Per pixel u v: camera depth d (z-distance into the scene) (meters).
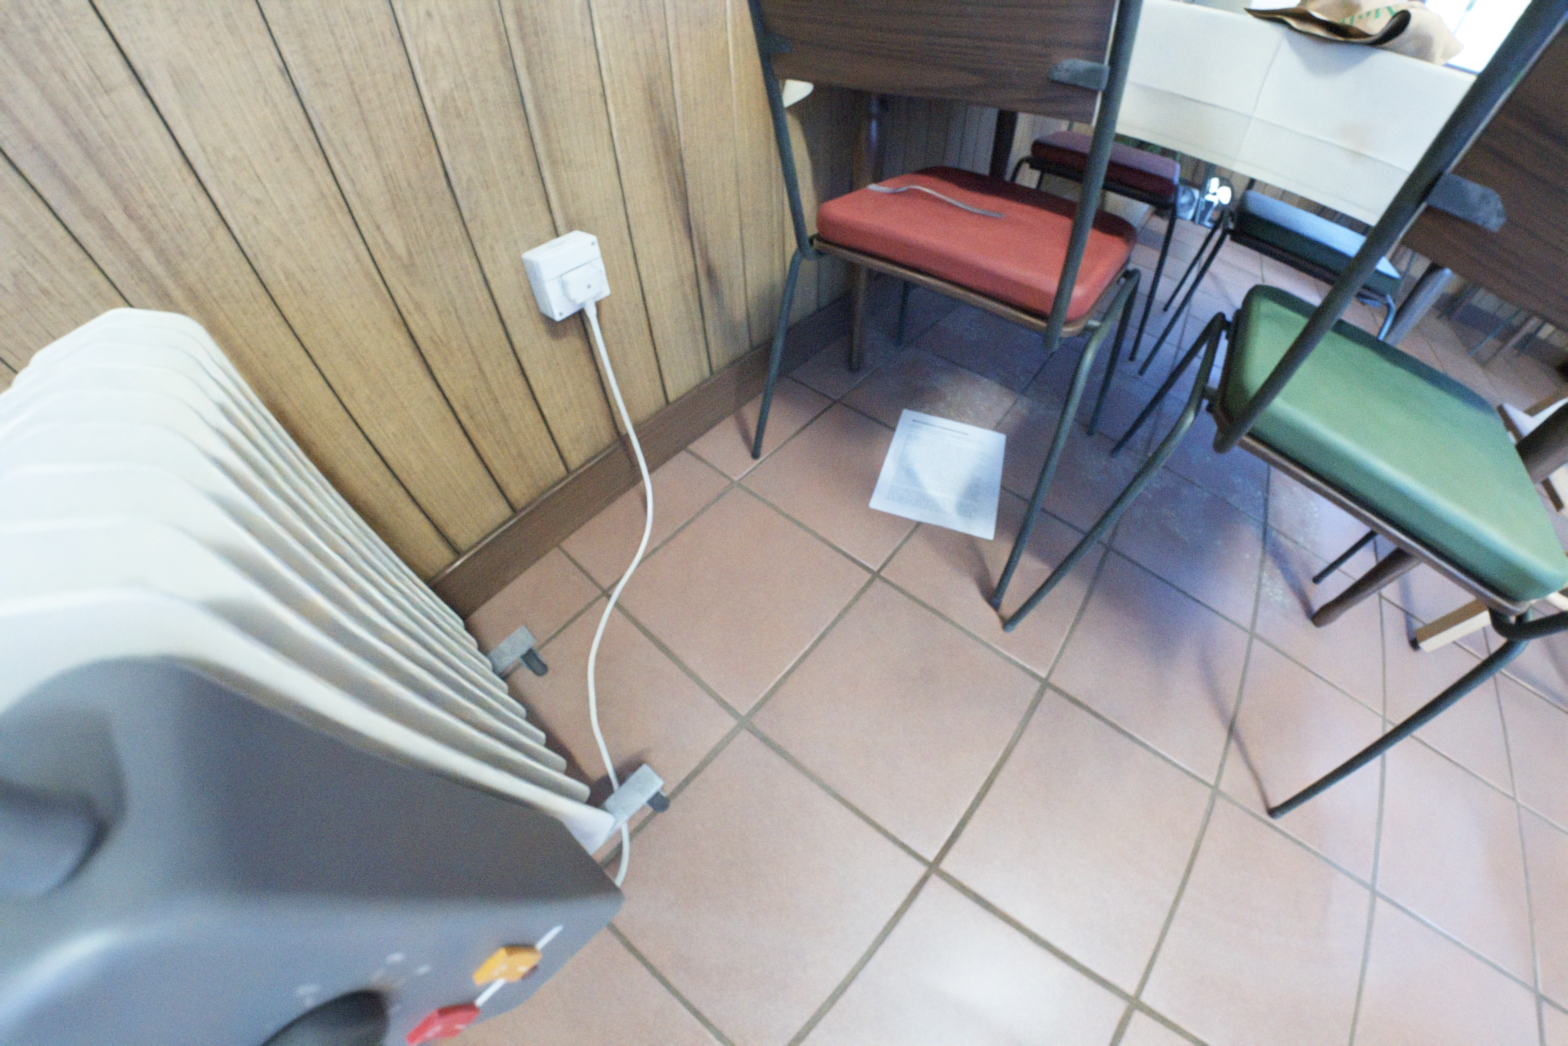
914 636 0.707
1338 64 0.275
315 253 0.361
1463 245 0.152
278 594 0.180
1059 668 0.659
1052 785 0.554
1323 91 0.296
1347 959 0.347
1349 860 0.420
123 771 0.060
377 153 0.358
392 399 0.500
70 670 0.067
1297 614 0.674
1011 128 1.072
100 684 0.069
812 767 0.591
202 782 0.073
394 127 0.357
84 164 0.189
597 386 0.743
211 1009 0.057
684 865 0.512
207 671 0.106
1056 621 0.708
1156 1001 0.369
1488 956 0.300
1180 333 1.284
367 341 0.446
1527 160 0.113
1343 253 0.685
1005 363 1.144
